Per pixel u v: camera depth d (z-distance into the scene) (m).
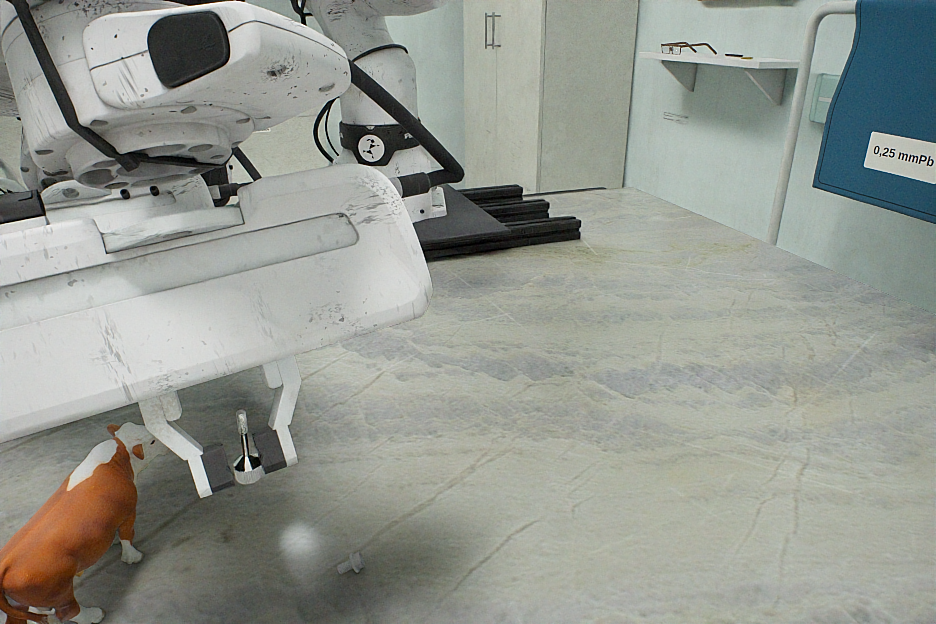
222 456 0.252
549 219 0.931
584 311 0.706
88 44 0.207
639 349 0.623
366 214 0.271
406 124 0.289
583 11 2.474
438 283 0.784
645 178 2.711
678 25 2.348
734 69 2.117
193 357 0.241
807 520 0.404
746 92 2.083
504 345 0.633
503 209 0.996
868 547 0.381
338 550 0.386
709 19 2.188
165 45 0.204
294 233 0.262
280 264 0.257
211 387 0.562
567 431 0.499
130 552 0.370
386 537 0.396
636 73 2.650
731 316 0.691
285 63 0.210
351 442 0.488
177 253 0.243
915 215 1.285
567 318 0.689
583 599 0.352
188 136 0.235
